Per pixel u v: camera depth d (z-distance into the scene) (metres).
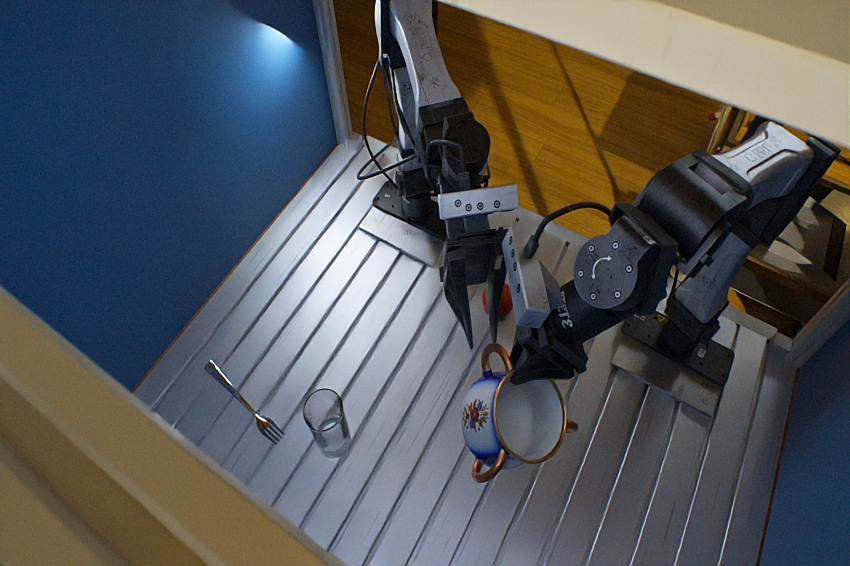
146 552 0.089
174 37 0.820
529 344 0.551
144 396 1.009
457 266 0.652
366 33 2.877
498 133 2.449
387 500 0.896
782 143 0.583
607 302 0.465
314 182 1.264
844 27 0.115
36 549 0.084
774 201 0.645
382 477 0.916
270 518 0.085
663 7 0.122
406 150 1.012
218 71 0.920
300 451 0.944
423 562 0.846
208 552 0.083
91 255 0.832
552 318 0.557
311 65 1.131
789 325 1.901
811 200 1.816
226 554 0.082
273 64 1.031
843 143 0.118
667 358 0.992
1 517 0.086
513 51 2.747
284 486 0.919
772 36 0.114
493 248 0.658
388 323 1.075
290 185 1.222
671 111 2.479
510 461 0.653
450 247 0.655
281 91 1.080
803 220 1.810
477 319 1.062
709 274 0.787
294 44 1.062
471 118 0.660
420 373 1.009
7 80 0.640
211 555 0.082
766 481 0.883
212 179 1.002
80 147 0.752
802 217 1.817
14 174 0.687
